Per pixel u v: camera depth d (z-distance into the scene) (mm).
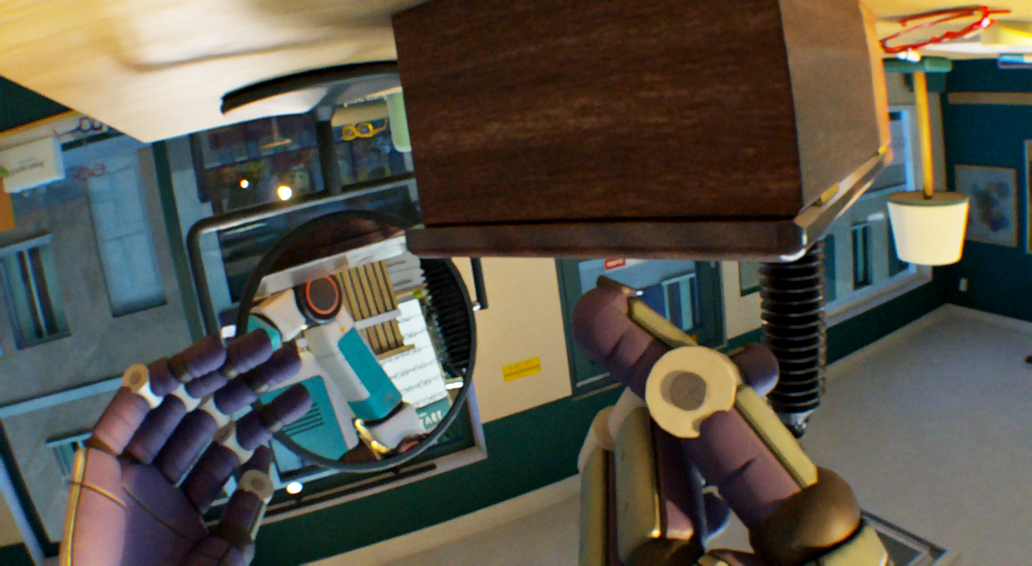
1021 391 3322
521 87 244
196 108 445
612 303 128
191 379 247
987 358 3896
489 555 3011
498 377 3218
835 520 103
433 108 273
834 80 241
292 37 275
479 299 568
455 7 251
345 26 277
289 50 306
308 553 2953
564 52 228
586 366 3451
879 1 334
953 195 949
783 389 427
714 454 115
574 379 3434
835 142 236
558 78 233
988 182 4251
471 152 267
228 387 277
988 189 4266
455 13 252
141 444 241
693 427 117
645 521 117
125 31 182
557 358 3336
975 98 4144
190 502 265
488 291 3125
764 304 431
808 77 202
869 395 3846
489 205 269
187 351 243
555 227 245
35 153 1988
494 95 252
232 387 277
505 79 247
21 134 1752
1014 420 3044
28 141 1952
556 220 254
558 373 3352
